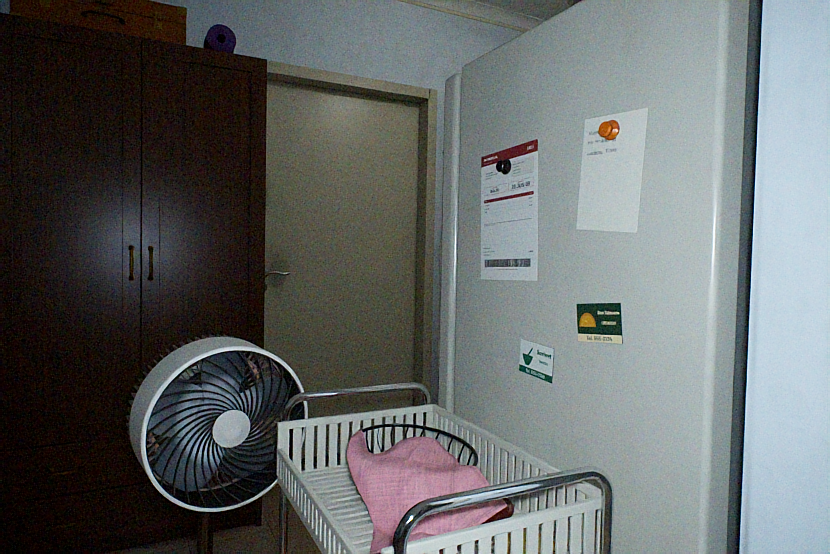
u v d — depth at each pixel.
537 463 0.728
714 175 0.567
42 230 1.883
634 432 0.656
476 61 0.961
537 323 0.814
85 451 1.960
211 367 0.906
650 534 0.635
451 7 3.166
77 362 1.945
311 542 2.152
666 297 0.617
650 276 0.636
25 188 1.857
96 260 1.959
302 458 2.999
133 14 2.051
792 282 0.443
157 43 2.010
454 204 1.034
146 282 2.026
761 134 0.465
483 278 0.939
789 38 0.445
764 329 0.463
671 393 0.611
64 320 1.922
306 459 0.885
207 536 1.004
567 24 0.759
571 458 0.750
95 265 1.958
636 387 0.654
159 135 2.026
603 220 0.699
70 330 1.932
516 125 0.860
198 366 0.961
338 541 0.611
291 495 0.794
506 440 0.881
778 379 0.452
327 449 3.061
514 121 0.865
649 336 0.637
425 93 3.112
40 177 1.874
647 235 0.640
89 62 1.924
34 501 1.898
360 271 3.106
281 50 2.751
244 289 2.192
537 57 0.816
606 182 0.695
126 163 1.981
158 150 2.026
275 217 2.880
